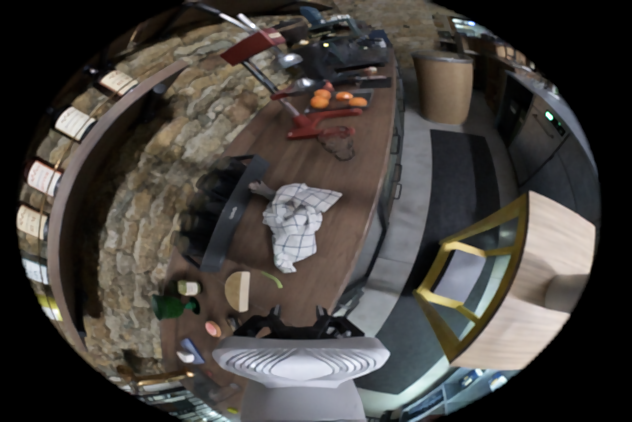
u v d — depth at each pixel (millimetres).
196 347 381
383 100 474
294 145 551
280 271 381
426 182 1129
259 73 311
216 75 436
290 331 130
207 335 387
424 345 626
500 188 798
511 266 160
